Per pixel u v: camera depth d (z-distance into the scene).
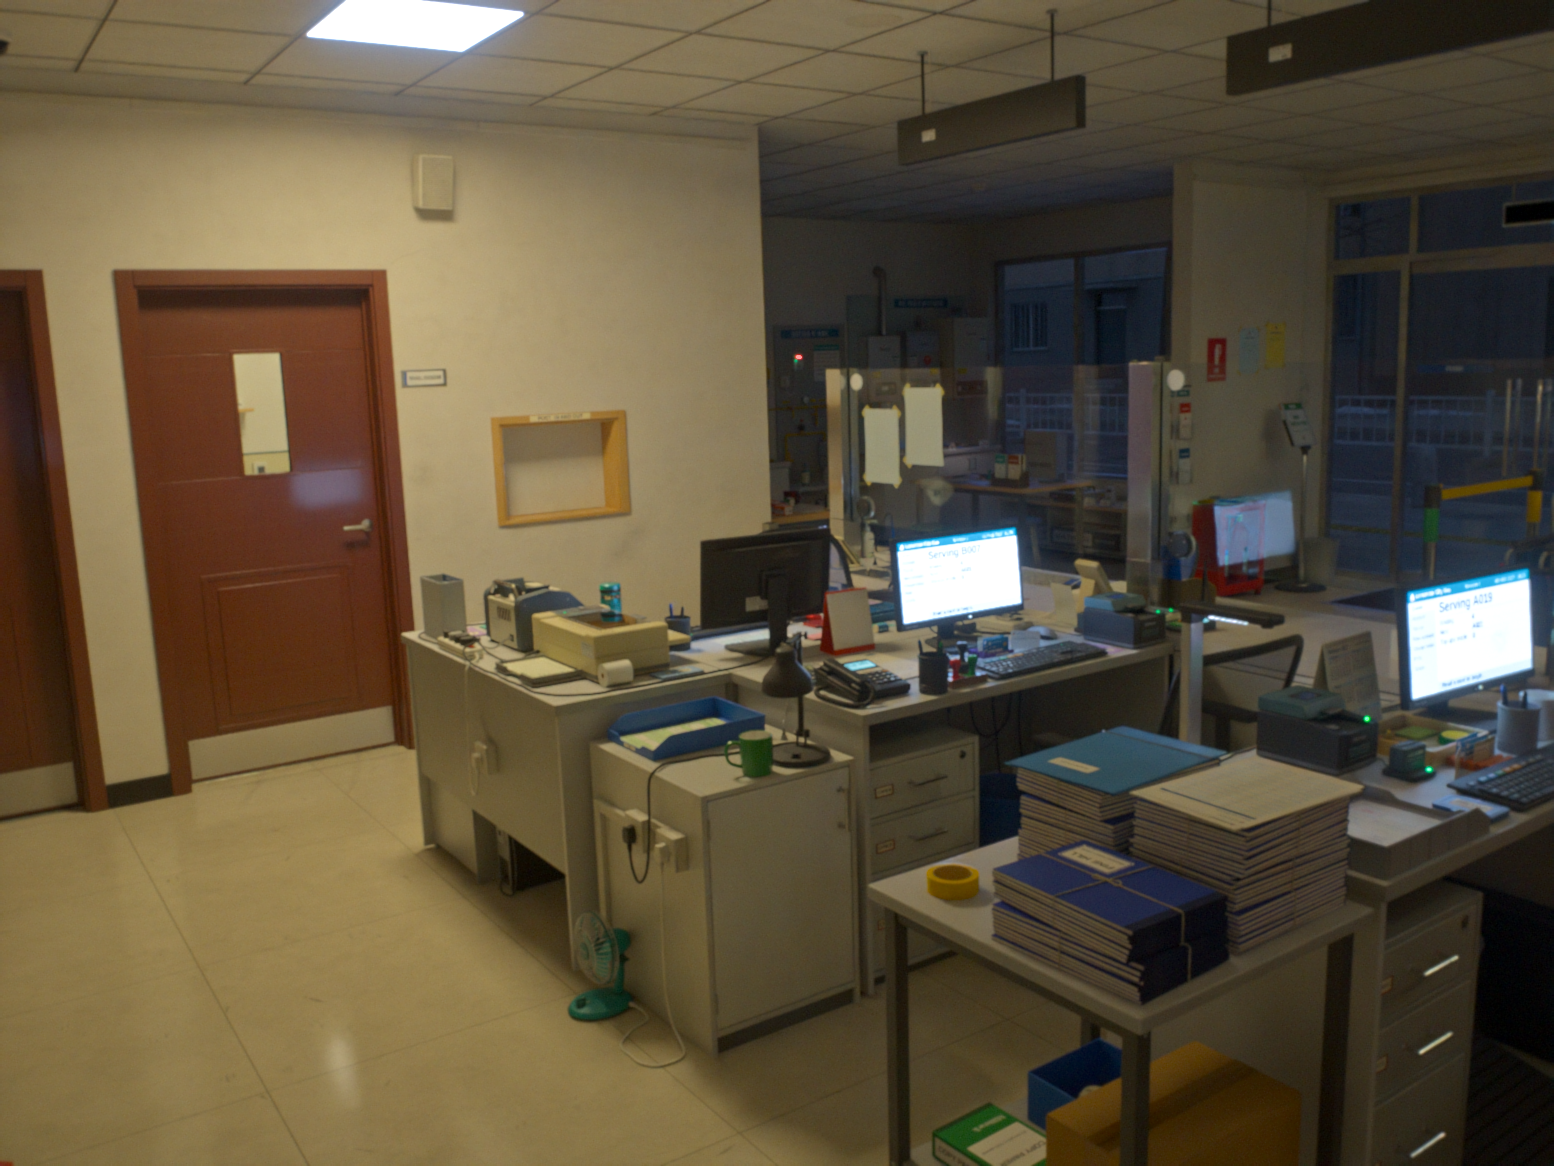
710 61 4.956
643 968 3.346
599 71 5.054
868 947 3.328
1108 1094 2.152
